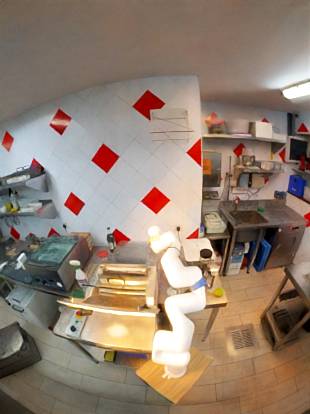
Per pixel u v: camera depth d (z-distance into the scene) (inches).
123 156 53.47
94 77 37.00
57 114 48.39
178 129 48.51
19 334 38.70
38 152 54.60
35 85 30.51
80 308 24.68
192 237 63.62
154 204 59.43
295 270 40.72
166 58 30.02
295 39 10.63
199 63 31.93
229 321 57.65
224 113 74.99
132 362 40.01
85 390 30.98
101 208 61.93
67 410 20.57
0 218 68.02
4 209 54.78
